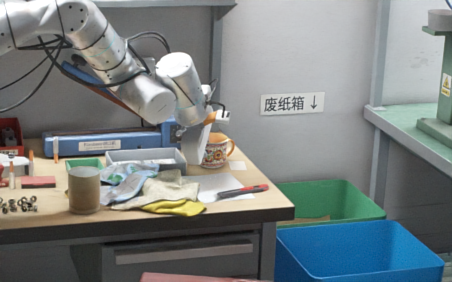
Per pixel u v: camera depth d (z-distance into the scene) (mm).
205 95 2777
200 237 2620
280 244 2900
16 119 3018
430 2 3338
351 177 3460
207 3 2849
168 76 2597
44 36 3002
